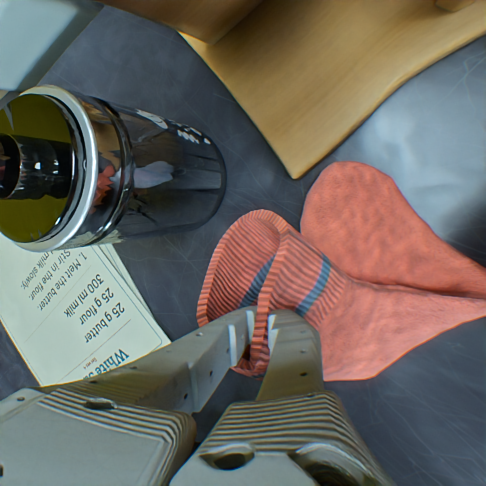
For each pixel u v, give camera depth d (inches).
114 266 10.47
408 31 4.81
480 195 4.60
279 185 7.56
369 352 4.67
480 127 4.62
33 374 12.95
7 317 13.71
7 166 4.99
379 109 5.71
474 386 4.72
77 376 11.33
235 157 8.26
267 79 7.14
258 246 5.35
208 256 8.69
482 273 4.15
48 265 12.16
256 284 5.51
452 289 4.28
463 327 4.72
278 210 7.57
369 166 5.57
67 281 11.59
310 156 6.58
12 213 5.83
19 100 5.75
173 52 9.28
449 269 4.31
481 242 4.60
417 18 4.74
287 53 6.76
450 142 4.80
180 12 4.90
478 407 4.73
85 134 5.13
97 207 5.25
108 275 10.54
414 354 5.06
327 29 5.96
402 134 5.34
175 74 9.26
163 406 2.68
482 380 4.68
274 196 7.64
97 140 5.09
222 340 3.42
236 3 6.00
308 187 7.10
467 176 4.68
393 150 5.53
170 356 3.18
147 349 9.63
